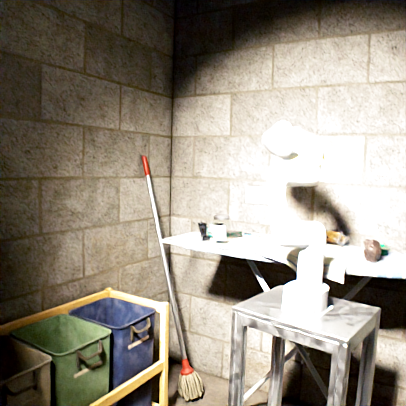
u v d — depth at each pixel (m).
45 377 1.162
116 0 1.753
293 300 1.198
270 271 1.956
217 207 2.089
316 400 1.868
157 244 2.171
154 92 2.050
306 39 1.775
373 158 1.662
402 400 1.655
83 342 1.502
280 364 1.476
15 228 1.413
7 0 1.300
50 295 1.570
